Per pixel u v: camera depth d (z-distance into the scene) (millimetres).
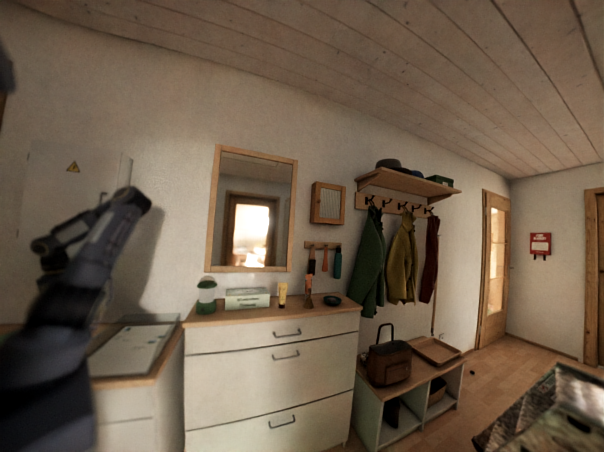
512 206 2228
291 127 1098
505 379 1372
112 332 674
